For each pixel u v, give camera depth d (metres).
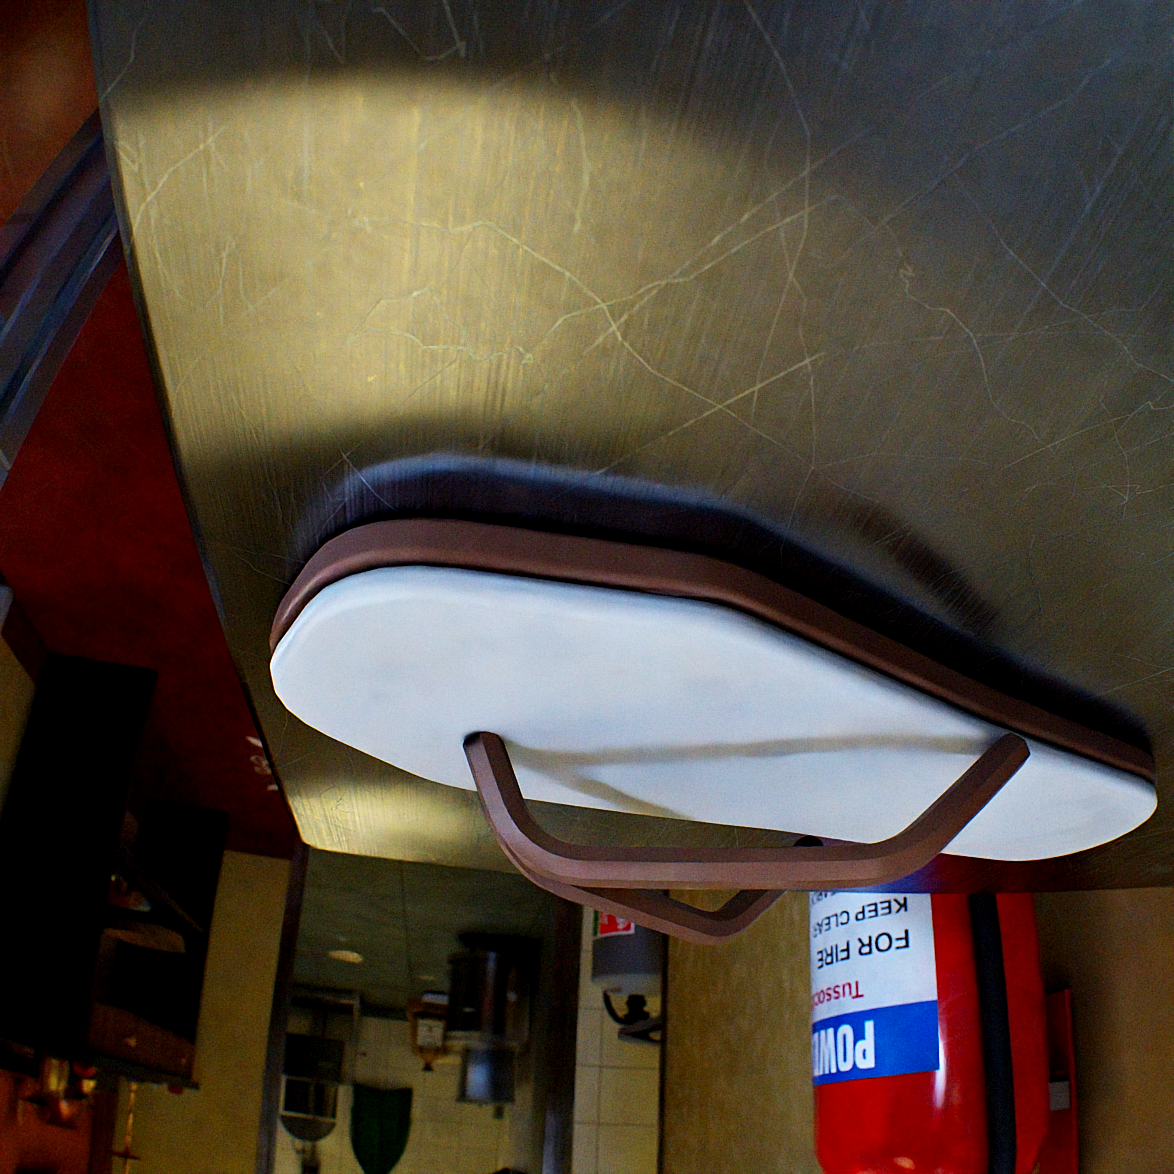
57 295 0.317
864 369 0.132
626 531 0.167
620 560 0.166
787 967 1.033
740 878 0.181
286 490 0.160
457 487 0.159
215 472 0.156
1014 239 0.110
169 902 2.320
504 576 0.161
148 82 0.093
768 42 0.091
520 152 0.105
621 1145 2.692
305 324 0.128
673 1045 1.466
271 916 2.911
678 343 0.130
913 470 0.150
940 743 0.201
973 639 0.194
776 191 0.108
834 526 0.164
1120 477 0.147
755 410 0.141
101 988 2.462
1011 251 0.112
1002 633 0.192
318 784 0.280
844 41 0.090
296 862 3.026
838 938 0.516
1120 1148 0.424
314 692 0.190
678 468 0.153
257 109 0.098
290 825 3.018
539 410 0.143
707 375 0.135
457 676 0.180
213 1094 2.543
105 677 2.064
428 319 0.128
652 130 0.102
